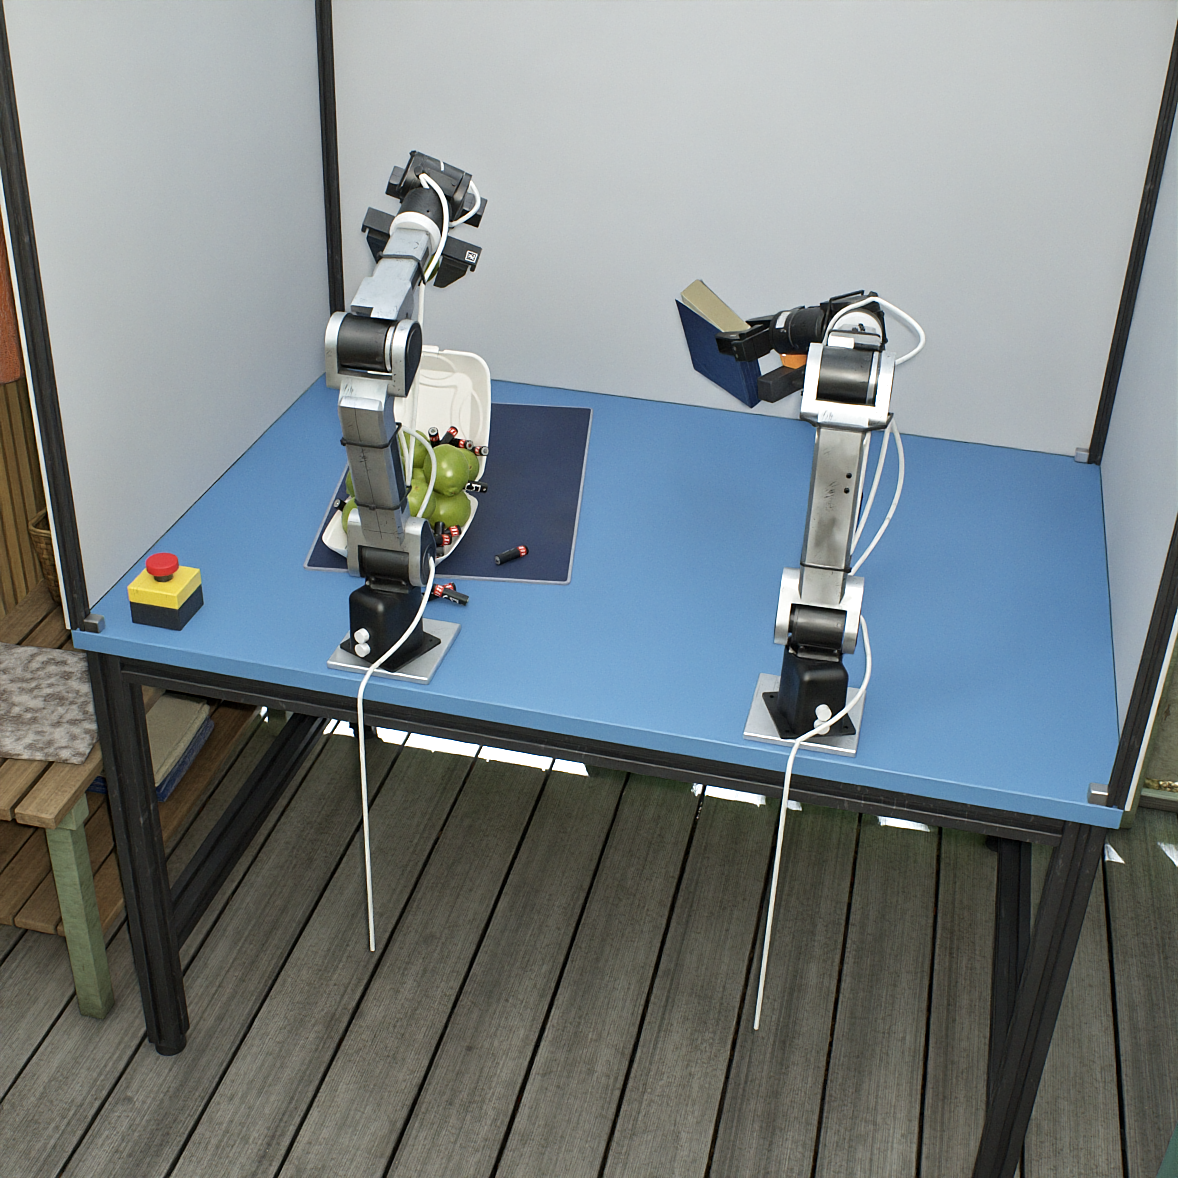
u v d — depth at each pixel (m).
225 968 2.543
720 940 2.633
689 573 2.152
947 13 2.220
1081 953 2.628
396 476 1.792
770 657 1.981
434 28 2.410
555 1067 2.389
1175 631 1.617
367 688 1.915
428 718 1.942
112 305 1.966
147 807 2.166
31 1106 2.290
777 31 2.289
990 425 2.508
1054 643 2.028
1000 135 2.285
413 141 2.509
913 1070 2.402
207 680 1.999
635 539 2.228
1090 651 2.014
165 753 2.682
